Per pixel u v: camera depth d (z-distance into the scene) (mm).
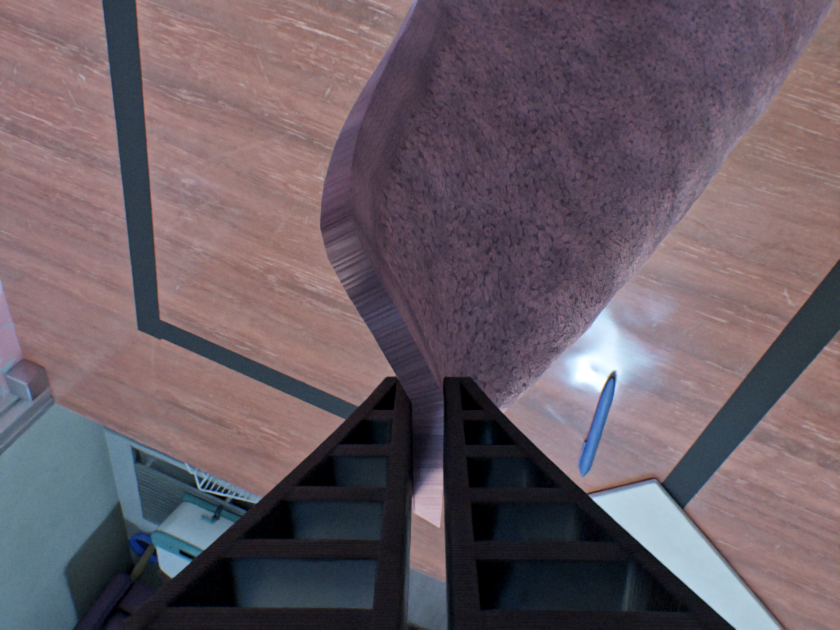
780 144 452
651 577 62
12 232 803
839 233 474
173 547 2394
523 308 127
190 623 57
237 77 566
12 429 951
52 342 923
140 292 788
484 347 118
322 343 732
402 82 119
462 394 98
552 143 147
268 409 843
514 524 73
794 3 224
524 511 72
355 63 522
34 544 2457
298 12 513
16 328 933
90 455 2586
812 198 466
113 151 667
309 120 567
